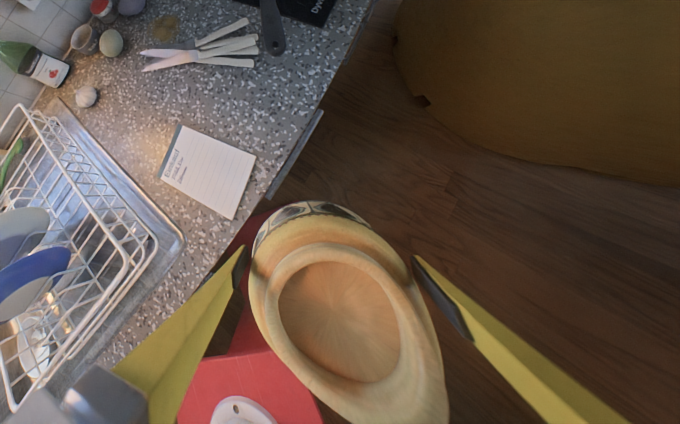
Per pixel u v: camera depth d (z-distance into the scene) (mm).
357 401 73
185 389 61
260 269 114
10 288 293
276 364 265
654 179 531
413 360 71
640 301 553
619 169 532
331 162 984
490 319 60
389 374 76
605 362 546
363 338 82
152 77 519
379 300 84
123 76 560
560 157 572
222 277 104
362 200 872
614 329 551
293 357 84
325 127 1048
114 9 635
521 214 635
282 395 249
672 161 453
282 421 241
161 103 483
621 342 546
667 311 544
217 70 452
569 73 410
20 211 384
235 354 295
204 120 427
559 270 587
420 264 85
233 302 942
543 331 572
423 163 807
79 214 479
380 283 81
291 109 364
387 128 919
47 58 593
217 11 502
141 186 435
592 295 567
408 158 841
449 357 607
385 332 80
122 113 520
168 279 350
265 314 96
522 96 493
